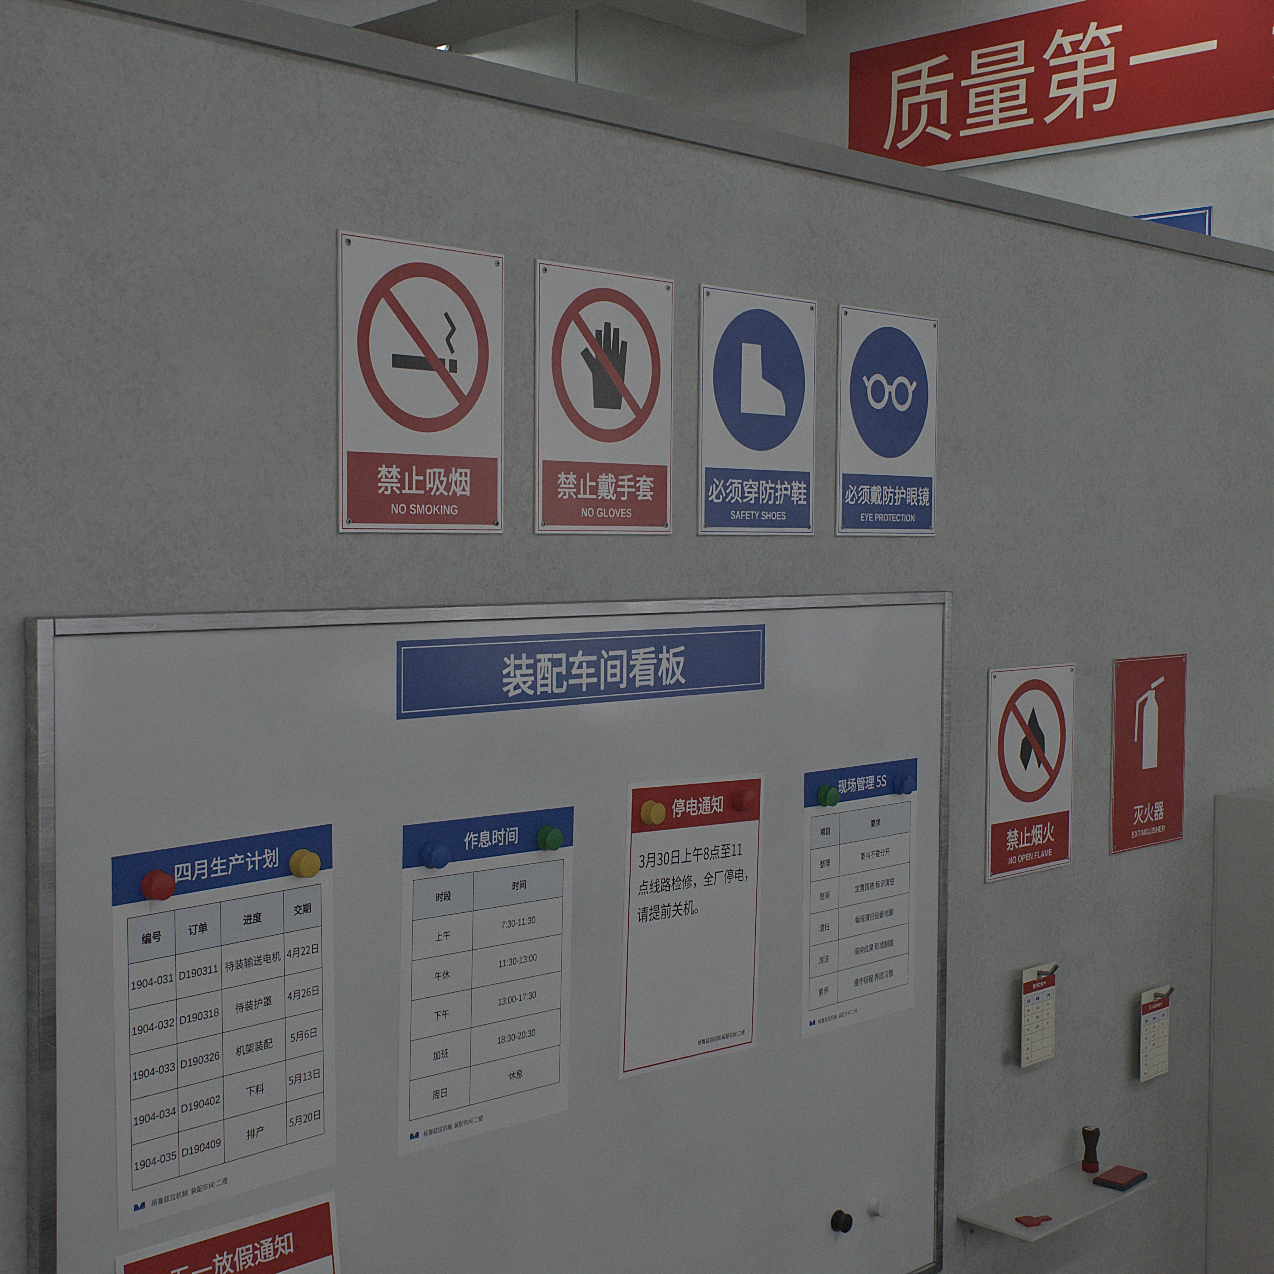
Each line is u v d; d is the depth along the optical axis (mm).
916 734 2215
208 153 1517
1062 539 2455
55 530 1435
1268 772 2901
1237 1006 2765
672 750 1915
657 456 1899
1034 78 5293
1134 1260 2664
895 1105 2215
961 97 5465
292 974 1588
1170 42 5000
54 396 1430
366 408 1636
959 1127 2340
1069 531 2466
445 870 1704
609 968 1862
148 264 1483
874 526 2161
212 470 1532
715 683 1956
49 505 1431
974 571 2314
